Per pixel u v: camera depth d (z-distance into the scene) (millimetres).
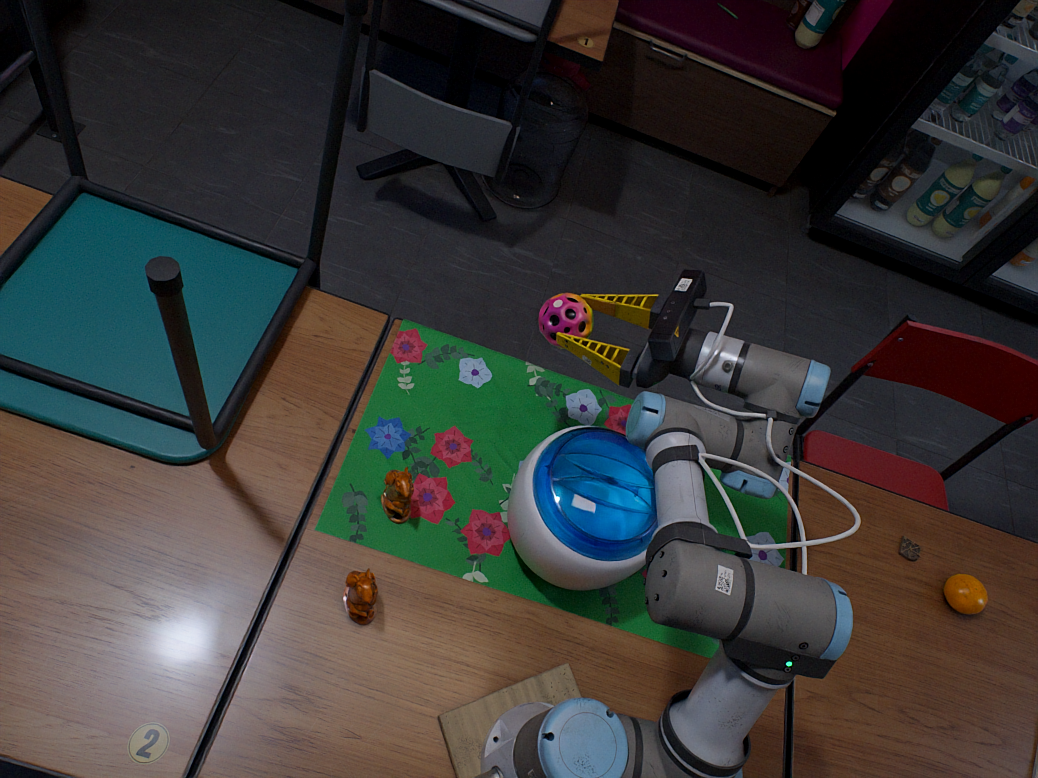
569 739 718
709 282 2467
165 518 928
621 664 988
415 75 2600
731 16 2460
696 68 2418
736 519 692
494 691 928
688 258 2498
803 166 2941
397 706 890
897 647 1111
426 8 2462
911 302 2693
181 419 961
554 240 2376
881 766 1011
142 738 806
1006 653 1157
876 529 1211
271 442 1014
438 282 2167
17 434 931
